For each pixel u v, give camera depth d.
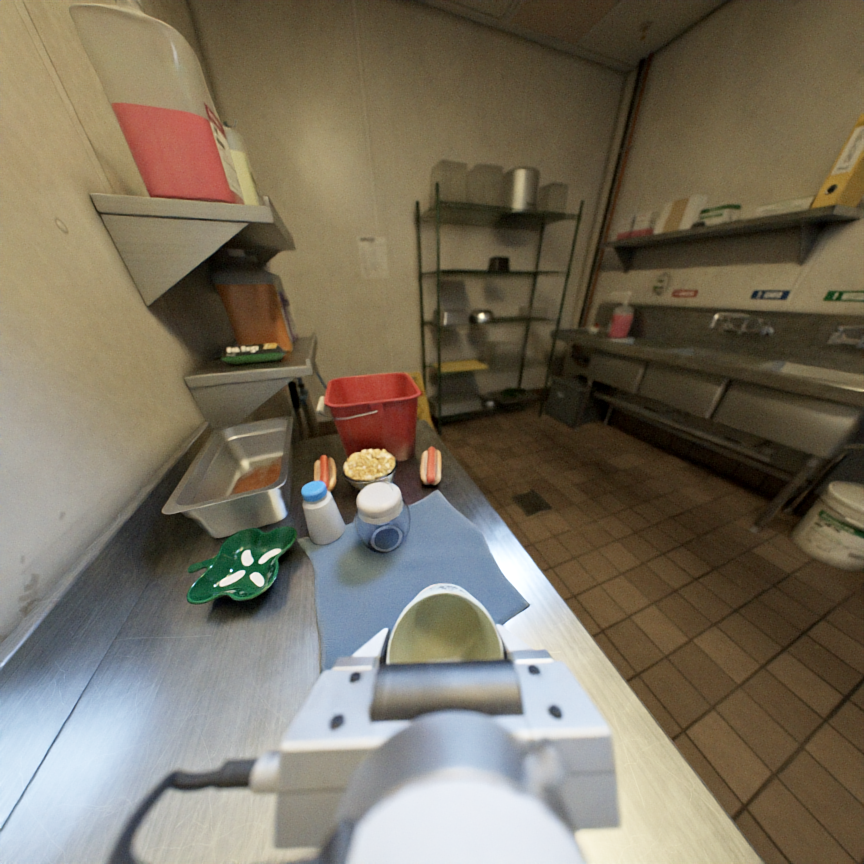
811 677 0.992
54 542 0.331
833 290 1.457
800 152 1.472
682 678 0.992
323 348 2.282
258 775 0.102
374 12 1.555
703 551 1.465
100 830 0.225
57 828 0.226
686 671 1.010
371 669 0.141
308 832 0.097
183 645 0.341
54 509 0.338
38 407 0.343
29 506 0.314
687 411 1.739
